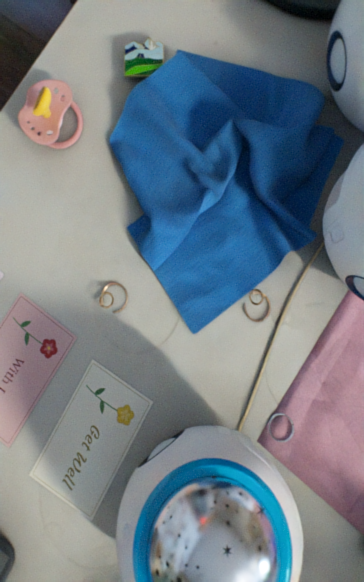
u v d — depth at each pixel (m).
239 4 0.426
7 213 0.395
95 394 0.374
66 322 0.382
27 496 0.363
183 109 0.407
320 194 0.398
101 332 0.382
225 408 0.374
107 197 0.398
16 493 0.363
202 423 0.372
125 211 0.397
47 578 0.354
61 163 0.402
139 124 0.397
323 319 0.386
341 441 0.371
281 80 0.412
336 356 0.381
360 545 0.360
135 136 0.401
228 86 0.412
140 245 0.382
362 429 0.373
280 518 0.272
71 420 0.371
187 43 0.420
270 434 0.370
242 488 0.271
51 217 0.395
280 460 0.369
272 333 0.383
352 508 0.364
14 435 0.368
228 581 0.242
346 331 0.384
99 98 0.411
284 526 0.271
